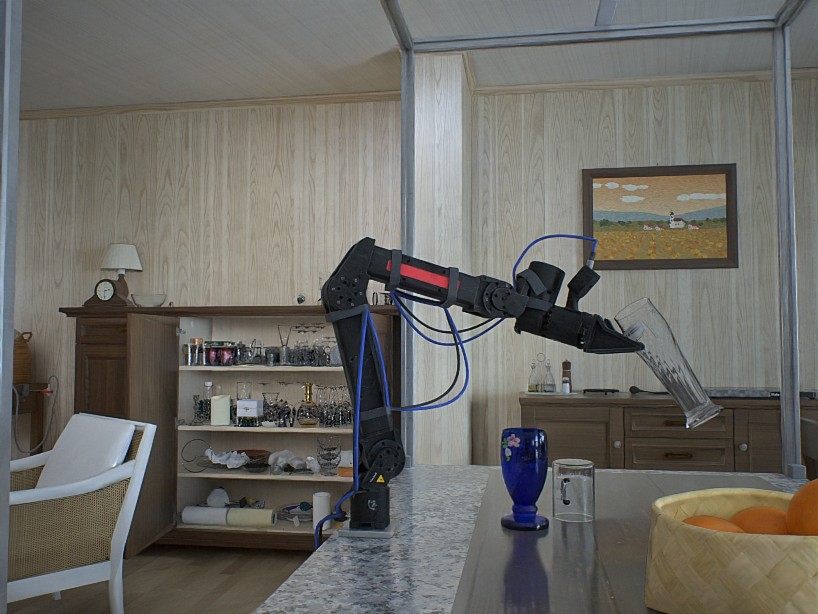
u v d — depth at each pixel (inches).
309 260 166.89
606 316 155.98
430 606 31.85
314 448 163.38
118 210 174.91
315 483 162.96
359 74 154.50
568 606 31.61
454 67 138.87
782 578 26.22
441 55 139.21
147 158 174.39
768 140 152.56
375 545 41.35
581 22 129.32
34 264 177.71
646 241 154.68
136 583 132.21
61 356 175.41
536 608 31.37
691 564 28.65
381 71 152.78
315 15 126.48
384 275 44.49
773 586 26.32
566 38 67.26
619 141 157.32
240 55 144.19
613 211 156.03
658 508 31.15
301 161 168.33
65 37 135.60
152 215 173.48
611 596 32.84
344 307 43.12
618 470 65.23
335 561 38.35
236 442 166.29
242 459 151.37
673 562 29.39
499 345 159.23
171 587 130.06
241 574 137.28
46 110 177.45
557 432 140.41
